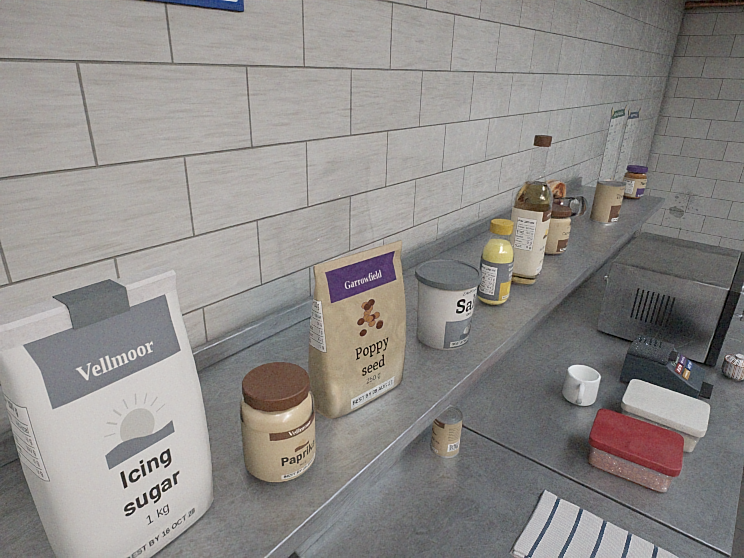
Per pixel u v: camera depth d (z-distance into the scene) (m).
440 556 0.996
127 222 0.552
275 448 0.461
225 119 0.614
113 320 0.358
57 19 0.451
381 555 0.994
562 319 1.968
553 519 1.079
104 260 0.543
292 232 0.757
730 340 1.850
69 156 0.488
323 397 0.577
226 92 0.605
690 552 1.020
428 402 0.617
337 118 0.768
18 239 0.473
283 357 0.702
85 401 0.344
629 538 1.033
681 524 1.083
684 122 2.667
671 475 1.122
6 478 0.487
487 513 1.096
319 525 0.472
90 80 0.485
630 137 2.329
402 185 0.956
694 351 1.678
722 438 1.346
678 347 1.706
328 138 0.764
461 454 1.261
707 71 2.542
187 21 0.544
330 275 0.534
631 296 1.753
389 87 0.846
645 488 1.175
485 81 1.102
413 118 0.925
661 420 1.288
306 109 0.713
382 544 1.017
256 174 0.674
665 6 2.194
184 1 0.532
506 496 1.141
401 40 0.838
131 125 0.527
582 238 1.249
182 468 0.418
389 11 0.795
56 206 0.491
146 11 0.508
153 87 0.534
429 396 0.629
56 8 0.448
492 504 1.119
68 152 0.487
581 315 2.005
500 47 1.115
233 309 0.706
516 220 0.918
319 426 0.570
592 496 1.148
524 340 1.797
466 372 0.681
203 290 0.656
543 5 1.230
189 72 0.562
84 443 0.348
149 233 0.575
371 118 0.831
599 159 2.013
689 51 2.564
